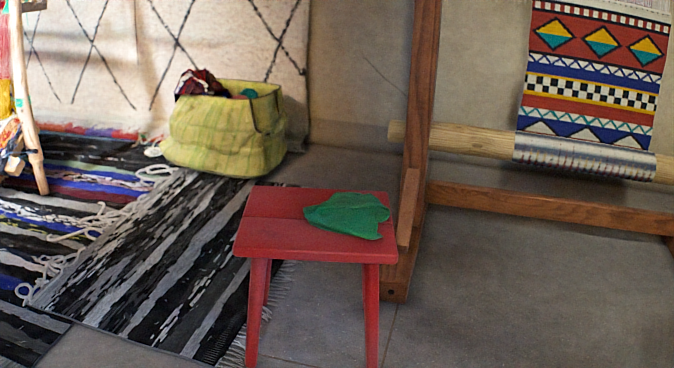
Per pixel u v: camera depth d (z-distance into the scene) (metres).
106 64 2.453
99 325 1.244
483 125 2.148
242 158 1.973
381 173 2.127
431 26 1.340
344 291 1.436
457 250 1.627
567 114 1.423
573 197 1.969
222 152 1.984
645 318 1.289
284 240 1.025
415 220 1.597
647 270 1.503
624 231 1.730
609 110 1.380
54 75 2.571
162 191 1.918
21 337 1.161
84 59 2.477
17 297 1.303
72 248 1.553
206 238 1.648
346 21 2.115
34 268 1.438
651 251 1.604
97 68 2.481
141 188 1.946
